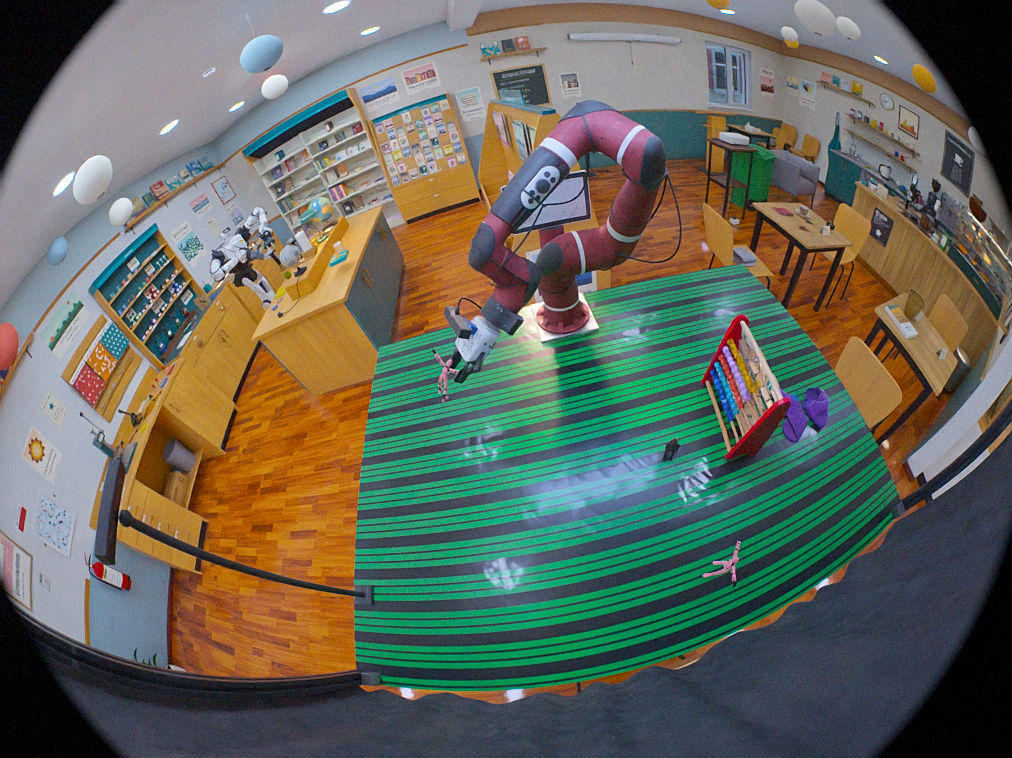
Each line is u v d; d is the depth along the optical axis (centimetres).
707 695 27.4
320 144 354.6
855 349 86.9
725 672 33.5
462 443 101.1
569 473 87.1
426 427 108.1
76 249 99.7
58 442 80.9
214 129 239.6
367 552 84.0
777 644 29.4
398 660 62.3
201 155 268.6
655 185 57.5
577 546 74.1
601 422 94.3
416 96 336.6
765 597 50.4
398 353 135.3
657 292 122.9
